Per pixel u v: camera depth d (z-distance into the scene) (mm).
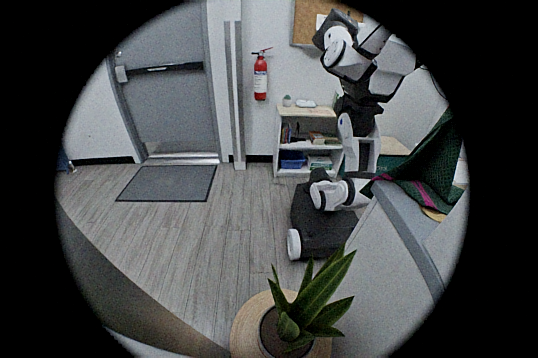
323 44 614
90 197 1594
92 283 101
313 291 267
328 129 1838
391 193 363
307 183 1521
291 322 162
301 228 1170
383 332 336
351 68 431
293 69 1473
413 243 282
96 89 1453
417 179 432
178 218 1446
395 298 319
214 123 1774
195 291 1030
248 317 557
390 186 381
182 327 246
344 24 518
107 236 1279
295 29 1256
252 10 1169
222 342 840
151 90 1603
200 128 1894
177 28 1274
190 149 2056
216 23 1222
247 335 517
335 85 1559
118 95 1538
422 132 1852
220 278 1098
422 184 382
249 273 1128
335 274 221
